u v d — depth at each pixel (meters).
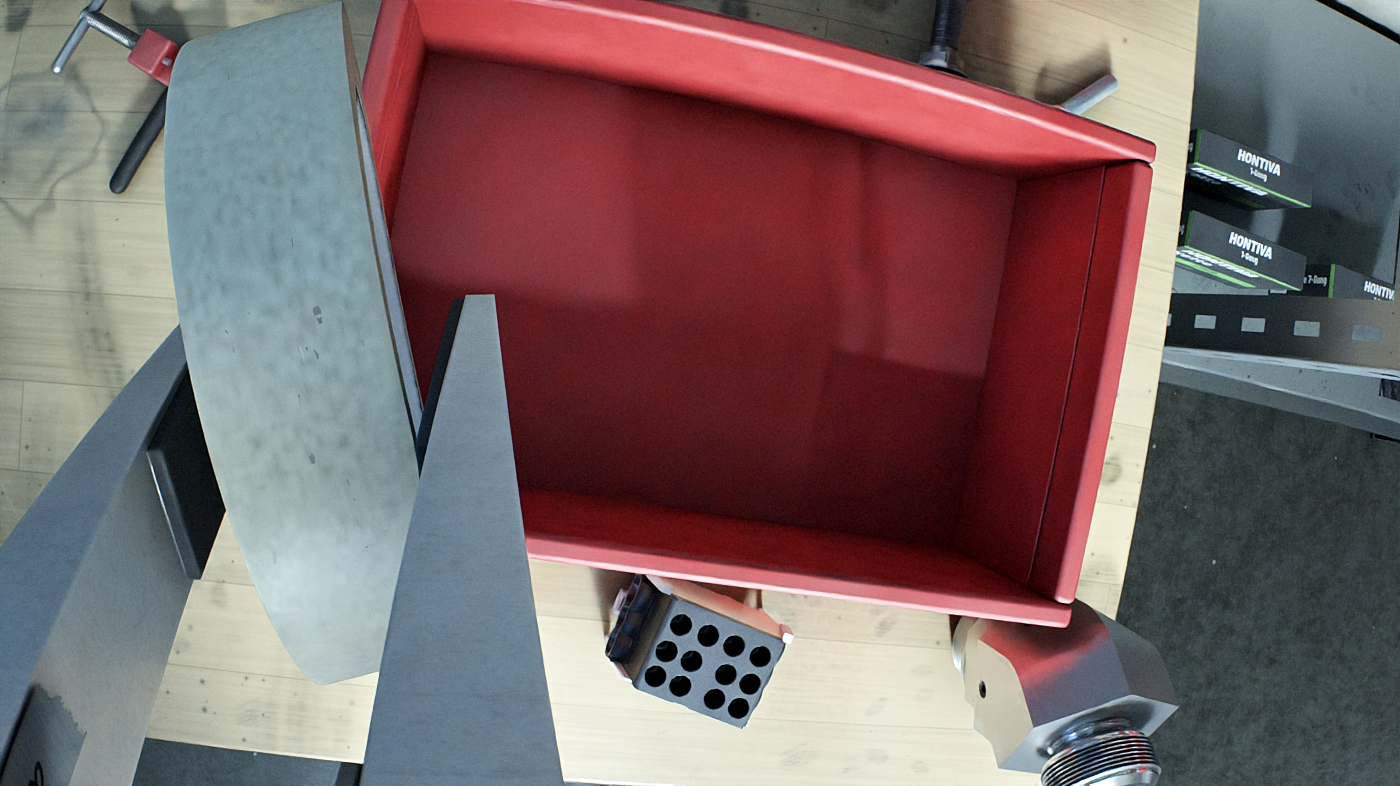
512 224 0.457
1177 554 1.581
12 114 0.398
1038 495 0.456
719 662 0.465
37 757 0.088
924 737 0.566
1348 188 0.913
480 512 0.111
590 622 0.513
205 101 0.122
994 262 0.510
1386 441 1.634
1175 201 0.539
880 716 0.558
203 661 0.474
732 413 0.497
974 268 0.508
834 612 0.540
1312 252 0.916
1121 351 0.416
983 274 0.510
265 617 0.477
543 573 0.504
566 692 0.518
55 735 0.092
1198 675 1.637
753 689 0.475
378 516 0.133
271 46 0.129
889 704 0.558
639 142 0.462
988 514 0.499
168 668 0.470
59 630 0.095
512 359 0.469
